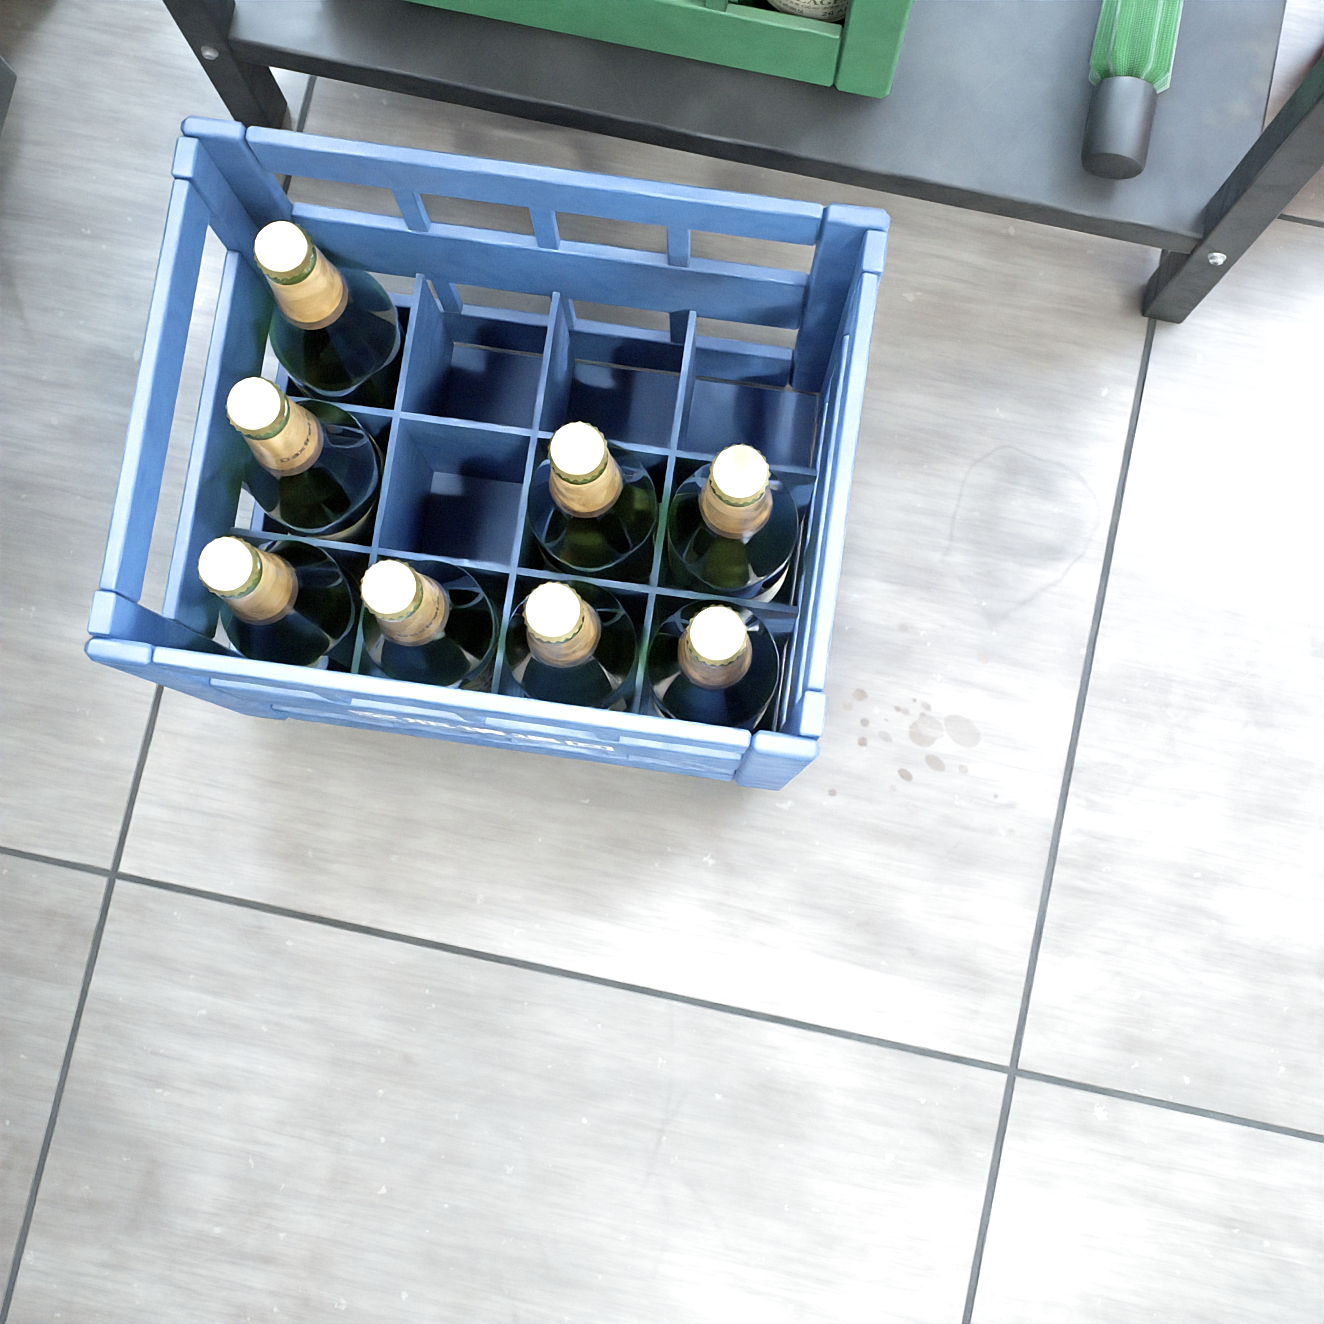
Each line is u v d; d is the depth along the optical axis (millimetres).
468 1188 1111
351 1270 1105
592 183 863
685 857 1136
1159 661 1150
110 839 1139
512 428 1018
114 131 1197
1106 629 1153
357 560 1043
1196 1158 1111
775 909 1131
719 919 1131
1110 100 1008
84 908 1133
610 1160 1113
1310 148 897
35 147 1196
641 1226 1108
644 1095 1118
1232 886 1132
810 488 1048
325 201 1191
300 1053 1122
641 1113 1116
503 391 1161
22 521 1165
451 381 1162
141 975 1128
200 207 885
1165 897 1131
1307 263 1182
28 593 1159
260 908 1134
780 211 861
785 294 977
